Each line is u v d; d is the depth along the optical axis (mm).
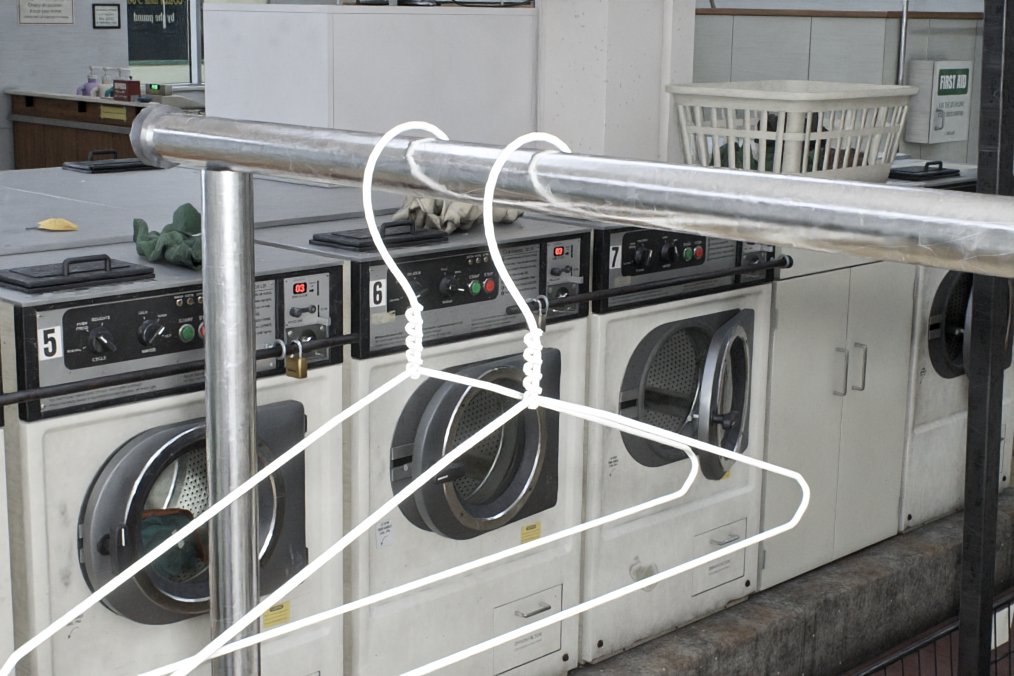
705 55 7154
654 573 3838
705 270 3805
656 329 3717
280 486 2930
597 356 3567
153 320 2707
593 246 3531
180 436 2753
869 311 4364
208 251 762
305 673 3081
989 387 2084
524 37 4423
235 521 787
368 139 678
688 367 4130
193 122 765
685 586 3940
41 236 3125
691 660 3788
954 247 487
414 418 3200
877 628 4403
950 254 489
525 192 611
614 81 4341
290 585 563
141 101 10305
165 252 2884
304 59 4004
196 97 12667
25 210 3503
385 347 3104
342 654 3144
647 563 3814
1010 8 1966
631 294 3620
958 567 4696
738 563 4092
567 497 3578
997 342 2078
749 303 3972
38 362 2560
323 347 2927
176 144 769
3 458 2546
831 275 4200
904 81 6672
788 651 4093
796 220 526
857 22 6591
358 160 677
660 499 829
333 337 2946
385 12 4051
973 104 7116
